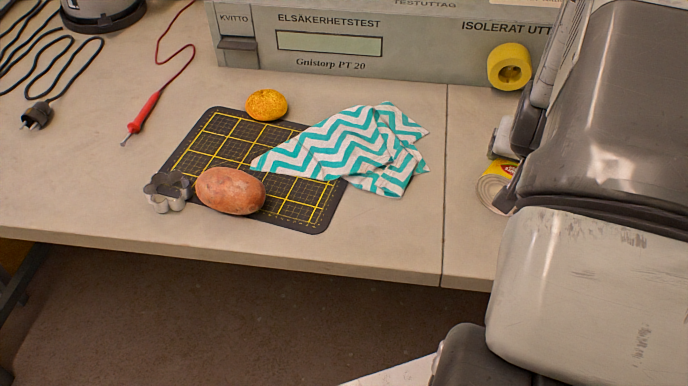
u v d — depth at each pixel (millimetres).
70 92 1015
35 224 805
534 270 185
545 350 183
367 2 952
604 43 209
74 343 1645
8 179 867
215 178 784
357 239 782
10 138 931
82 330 1674
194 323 1687
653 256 175
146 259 1848
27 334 1666
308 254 765
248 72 1052
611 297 177
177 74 1043
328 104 986
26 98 998
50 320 1697
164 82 1033
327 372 1579
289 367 1589
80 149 912
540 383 187
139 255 1860
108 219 811
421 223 801
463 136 926
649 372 175
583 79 208
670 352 172
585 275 180
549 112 260
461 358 192
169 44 1118
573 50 231
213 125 946
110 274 1809
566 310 180
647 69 202
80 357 1615
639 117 196
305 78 1038
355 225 799
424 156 894
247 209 784
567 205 198
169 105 987
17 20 1174
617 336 176
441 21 926
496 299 197
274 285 1776
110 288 1773
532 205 217
